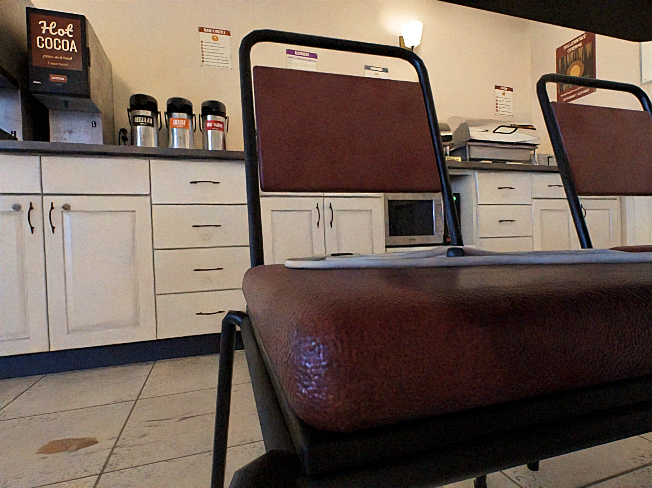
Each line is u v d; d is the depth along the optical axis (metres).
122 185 1.453
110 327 1.445
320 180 0.548
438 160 0.623
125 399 1.161
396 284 0.188
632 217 2.319
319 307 0.141
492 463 0.153
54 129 1.686
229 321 0.447
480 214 2.018
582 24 0.389
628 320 0.162
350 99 0.603
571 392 0.166
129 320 1.462
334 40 0.626
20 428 0.993
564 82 0.808
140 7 2.073
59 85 1.528
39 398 1.195
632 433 0.178
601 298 0.164
